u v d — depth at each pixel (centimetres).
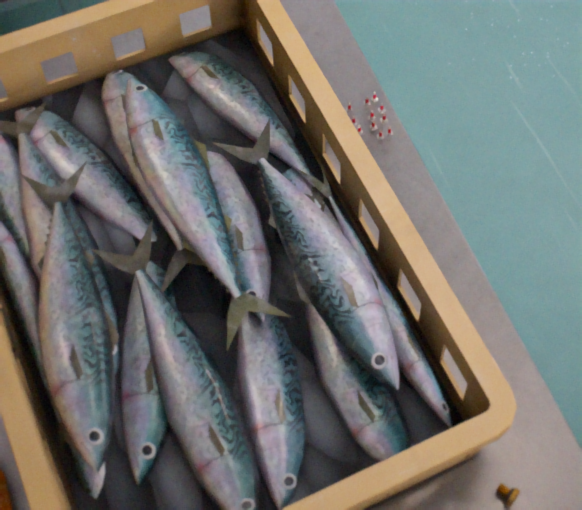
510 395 95.4
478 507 100.1
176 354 103.7
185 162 111.6
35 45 118.4
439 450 92.5
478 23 244.7
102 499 98.5
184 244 108.9
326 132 114.0
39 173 115.7
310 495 98.9
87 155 118.1
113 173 117.3
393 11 246.5
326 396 104.2
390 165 121.5
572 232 214.1
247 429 102.1
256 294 107.8
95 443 95.8
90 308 102.5
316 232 107.2
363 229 114.2
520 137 227.0
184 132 114.3
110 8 120.6
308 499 90.1
